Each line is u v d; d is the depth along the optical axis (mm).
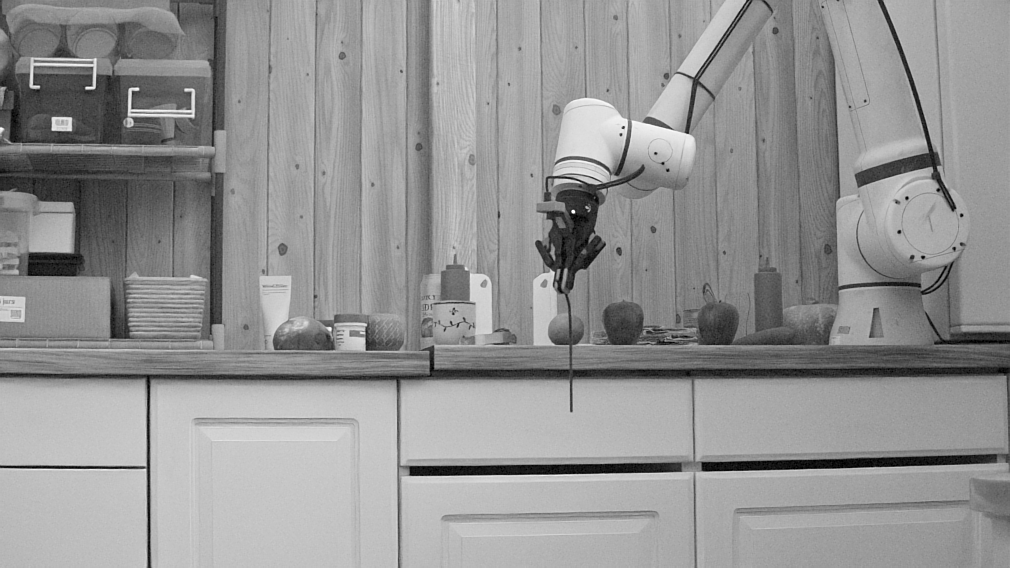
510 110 3601
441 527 2836
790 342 3082
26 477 2701
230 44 3493
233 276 3448
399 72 3560
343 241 3501
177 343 3084
